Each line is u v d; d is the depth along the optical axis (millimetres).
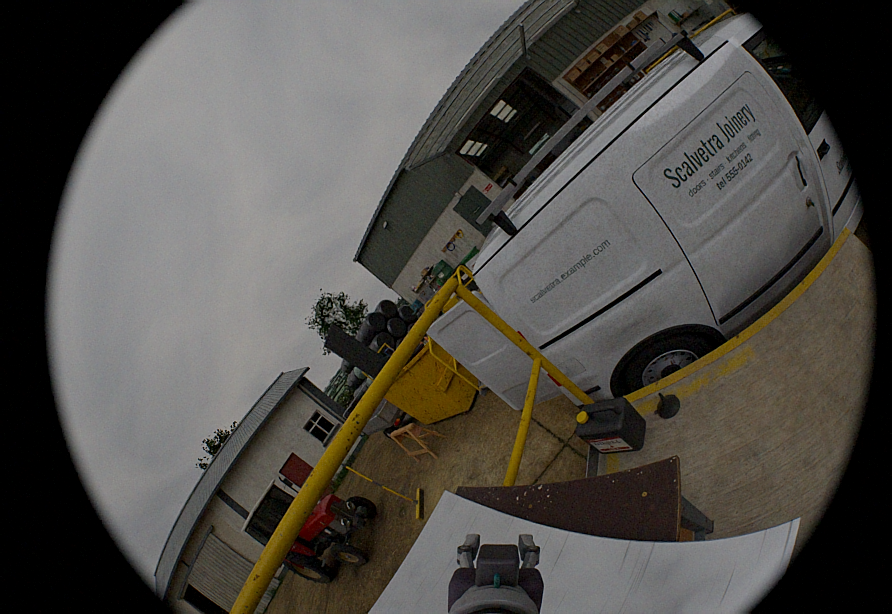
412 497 3273
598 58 3072
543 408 2618
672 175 728
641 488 227
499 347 1774
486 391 4037
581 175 975
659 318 1052
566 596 158
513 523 333
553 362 1487
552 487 354
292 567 2343
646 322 1097
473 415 3817
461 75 4328
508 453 2518
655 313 1049
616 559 163
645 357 1238
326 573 2440
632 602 95
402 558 2185
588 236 1071
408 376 3795
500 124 12479
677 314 995
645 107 664
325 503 2904
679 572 87
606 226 1004
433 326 1835
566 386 1160
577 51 3205
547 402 2635
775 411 359
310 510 373
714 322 912
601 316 1209
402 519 2953
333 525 2740
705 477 503
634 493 230
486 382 2016
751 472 329
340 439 503
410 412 4693
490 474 2466
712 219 693
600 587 142
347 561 2456
